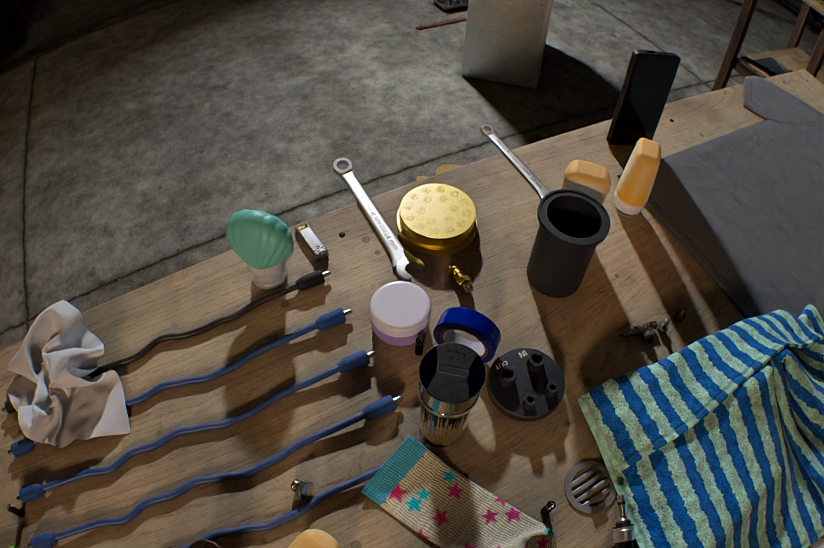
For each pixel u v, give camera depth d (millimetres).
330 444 511
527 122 2068
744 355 513
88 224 1725
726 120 847
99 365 542
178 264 1632
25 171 1900
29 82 2327
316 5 2634
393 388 547
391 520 470
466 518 469
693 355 522
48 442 467
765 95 913
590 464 500
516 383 534
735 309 611
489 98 2151
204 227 1720
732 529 425
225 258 636
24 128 2080
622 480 481
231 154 1925
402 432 520
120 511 454
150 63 2332
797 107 905
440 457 507
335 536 459
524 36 2025
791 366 495
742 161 775
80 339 561
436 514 471
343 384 548
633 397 500
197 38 2455
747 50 2691
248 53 2344
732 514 430
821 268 650
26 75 2377
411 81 2204
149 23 2600
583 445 514
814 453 478
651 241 669
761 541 436
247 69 2261
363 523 467
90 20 2708
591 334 588
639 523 455
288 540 454
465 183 715
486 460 505
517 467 501
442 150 1951
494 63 2158
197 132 2004
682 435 481
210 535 445
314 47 2365
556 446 513
